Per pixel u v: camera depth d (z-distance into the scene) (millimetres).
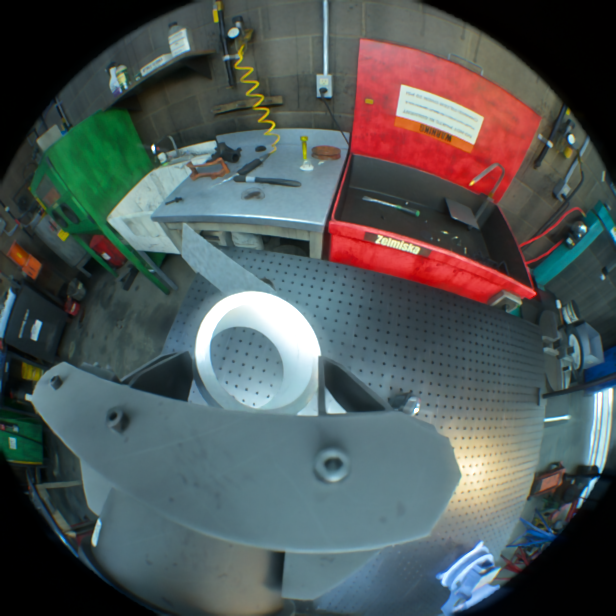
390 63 292
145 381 66
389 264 619
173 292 1517
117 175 669
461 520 235
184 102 545
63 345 1325
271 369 431
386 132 586
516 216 663
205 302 501
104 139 438
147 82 298
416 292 496
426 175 696
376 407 68
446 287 620
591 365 698
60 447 791
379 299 490
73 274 1672
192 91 490
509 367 393
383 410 63
